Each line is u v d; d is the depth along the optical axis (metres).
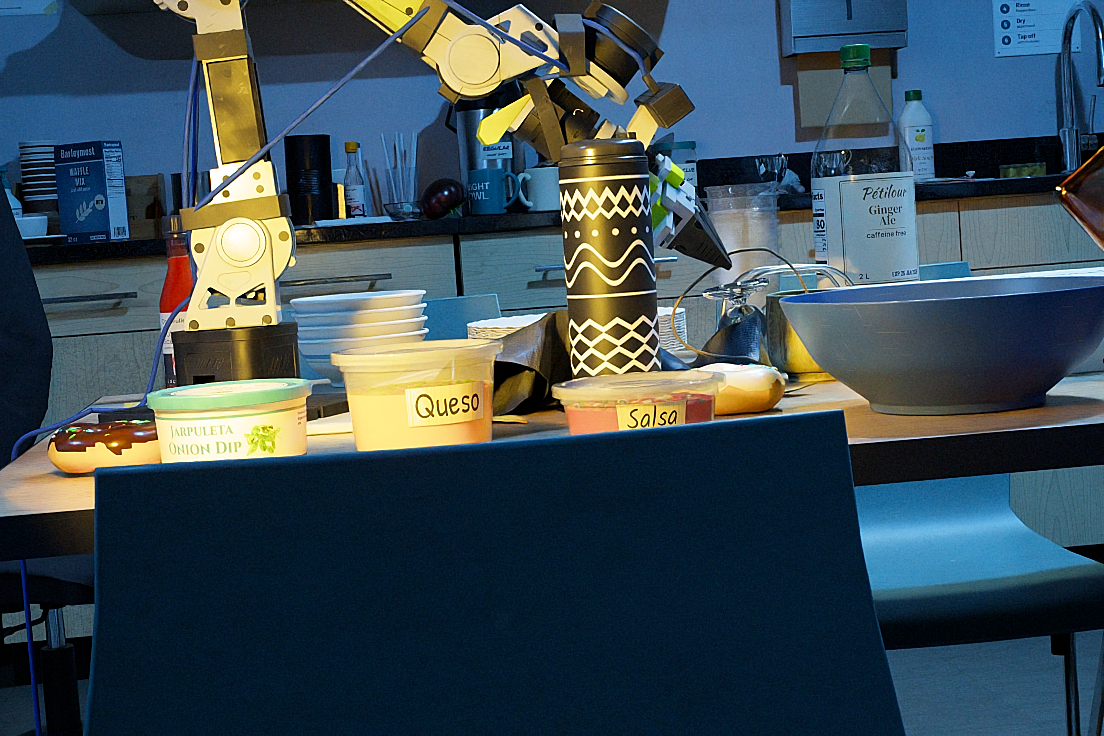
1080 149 4.589
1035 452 1.239
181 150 4.464
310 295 3.932
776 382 1.439
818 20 4.496
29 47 4.408
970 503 2.419
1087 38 4.698
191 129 4.464
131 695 0.853
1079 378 1.529
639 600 0.857
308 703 0.856
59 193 4.108
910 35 4.646
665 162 1.633
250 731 0.859
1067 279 1.458
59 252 3.844
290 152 4.125
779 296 1.654
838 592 0.872
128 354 3.898
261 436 1.257
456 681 0.858
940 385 1.317
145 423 1.353
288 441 1.272
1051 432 1.240
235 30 1.569
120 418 1.602
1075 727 2.455
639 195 1.465
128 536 0.832
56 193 4.333
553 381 1.586
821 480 0.855
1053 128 4.704
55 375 3.884
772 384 1.435
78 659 4.020
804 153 4.615
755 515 0.854
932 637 2.003
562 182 1.475
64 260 3.847
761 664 0.875
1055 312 1.283
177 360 1.599
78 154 4.063
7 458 3.009
